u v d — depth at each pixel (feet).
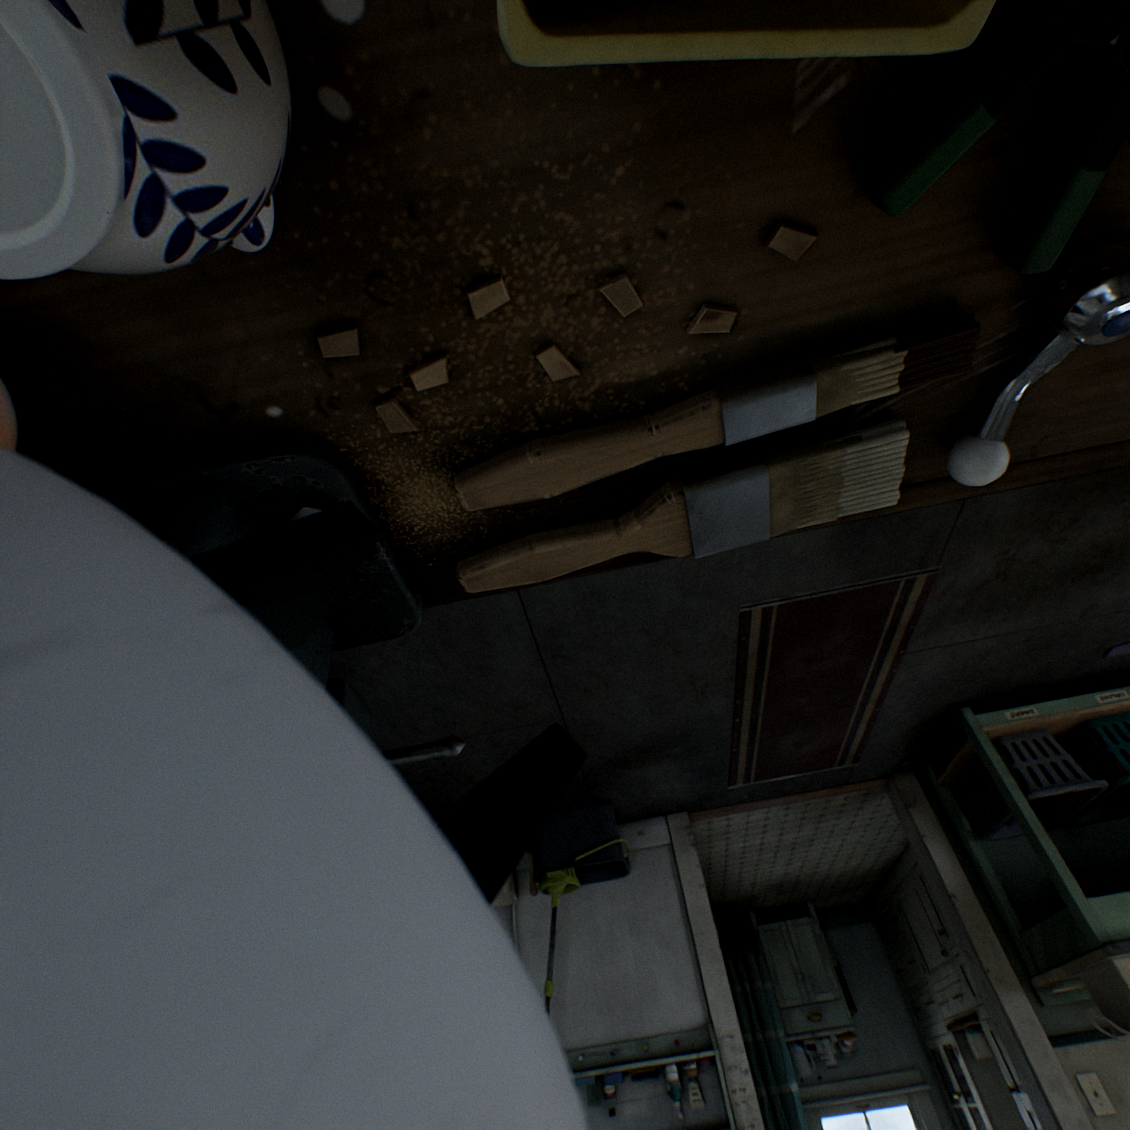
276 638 0.200
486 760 8.092
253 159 0.461
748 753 8.844
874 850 13.174
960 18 0.366
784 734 8.531
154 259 0.459
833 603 6.412
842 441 0.935
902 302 0.814
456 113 0.611
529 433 0.895
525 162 0.649
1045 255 0.724
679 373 0.852
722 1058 8.153
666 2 0.397
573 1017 8.752
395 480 0.929
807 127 0.656
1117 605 7.121
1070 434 1.021
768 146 0.664
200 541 0.766
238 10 0.422
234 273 0.694
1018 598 6.775
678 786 9.451
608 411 0.884
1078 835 9.160
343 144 0.619
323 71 0.577
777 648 6.915
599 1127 7.967
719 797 9.969
